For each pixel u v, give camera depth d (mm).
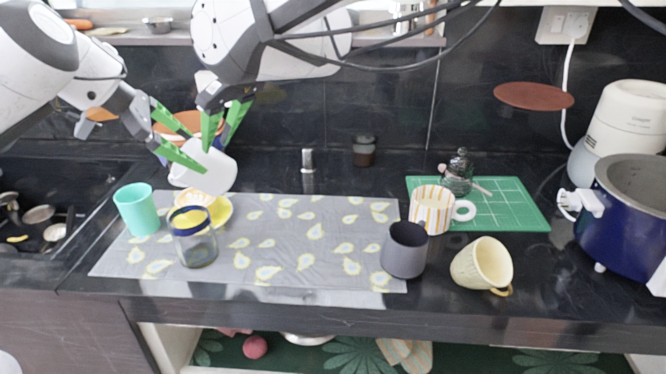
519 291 728
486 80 1043
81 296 753
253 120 1171
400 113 1118
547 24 924
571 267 776
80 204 1283
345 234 867
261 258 810
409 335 739
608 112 919
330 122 1153
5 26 385
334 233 870
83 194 1257
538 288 733
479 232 866
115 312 777
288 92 1110
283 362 979
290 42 384
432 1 967
